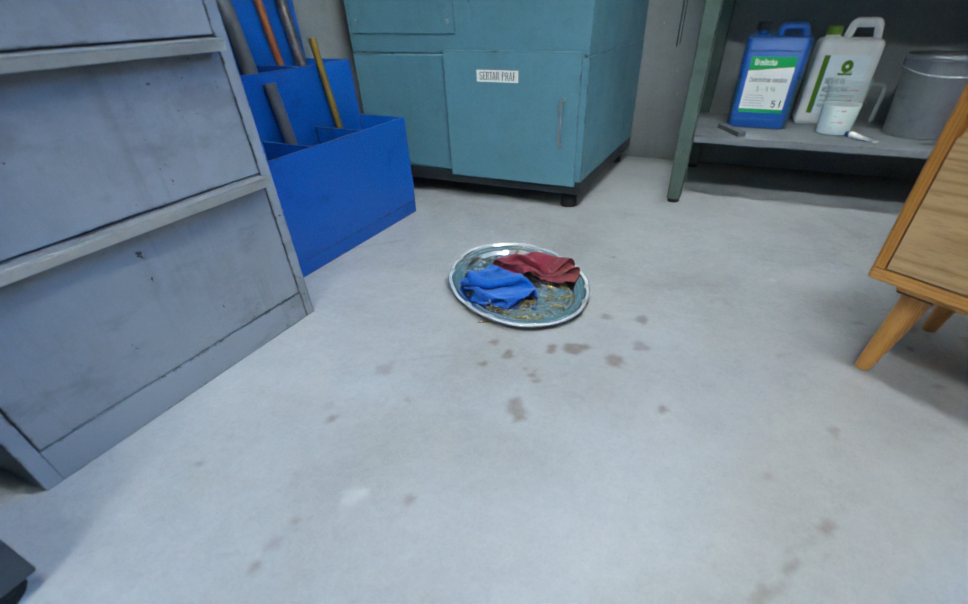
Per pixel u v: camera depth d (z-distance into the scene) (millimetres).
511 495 701
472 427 813
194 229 821
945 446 760
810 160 1905
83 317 705
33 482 724
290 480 730
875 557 614
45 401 689
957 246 705
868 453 752
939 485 701
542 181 1594
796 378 900
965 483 703
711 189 1775
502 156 1597
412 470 741
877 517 660
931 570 599
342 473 739
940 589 580
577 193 1587
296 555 631
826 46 1522
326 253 1315
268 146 1235
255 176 900
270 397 885
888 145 1417
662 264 1290
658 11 1815
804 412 827
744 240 1405
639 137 2097
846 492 694
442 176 1745
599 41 1379
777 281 1203
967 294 715
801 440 776
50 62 586
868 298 1128
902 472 721
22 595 594
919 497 685
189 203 786
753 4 1701
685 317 1077
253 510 688
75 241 667
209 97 788
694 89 1451
